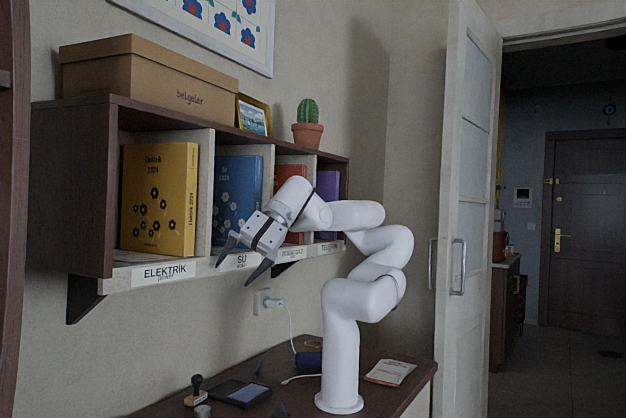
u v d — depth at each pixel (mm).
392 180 2481
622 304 4764
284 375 1313
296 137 1443
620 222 4776
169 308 1158
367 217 1229
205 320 1277
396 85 2478
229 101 1005
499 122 4318
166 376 1161
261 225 978
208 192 927
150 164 952
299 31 1657
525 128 5217
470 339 1959
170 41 1128
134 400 1078
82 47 829
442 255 1681
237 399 1115
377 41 2325
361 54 2155
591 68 4673
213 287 1299
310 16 1722
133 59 778
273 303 1459
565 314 5005
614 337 4799
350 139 2087
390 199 2485
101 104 732
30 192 826
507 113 5312
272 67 1477
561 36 2136
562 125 5039
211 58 1257
